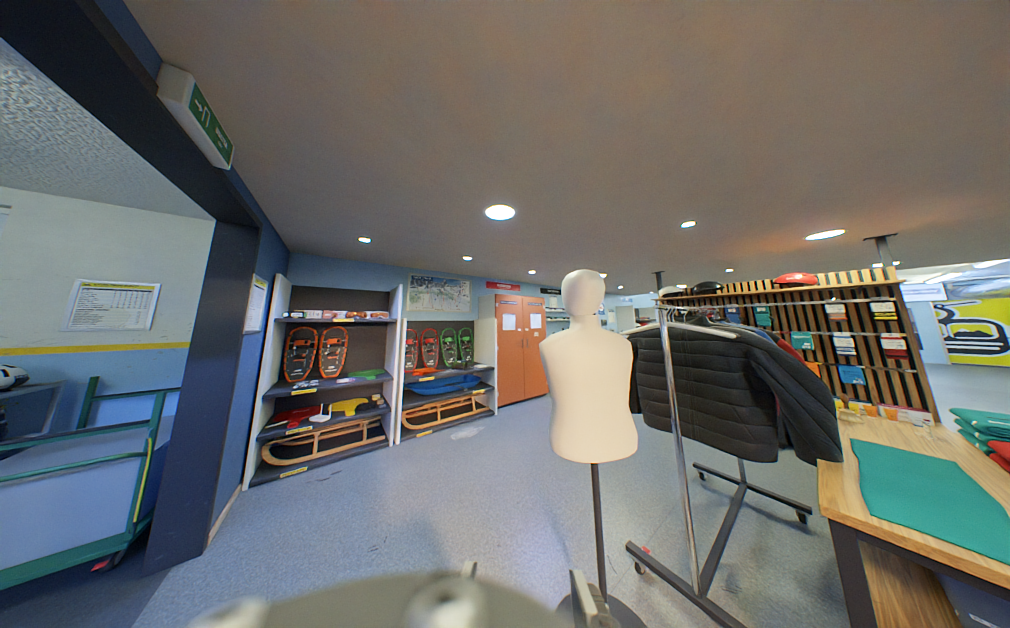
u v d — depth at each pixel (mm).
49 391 1423
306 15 511
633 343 1290
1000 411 2657
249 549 1097
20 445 918
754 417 901
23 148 1120
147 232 1722
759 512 1286
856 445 867
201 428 1119
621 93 691
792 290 2080
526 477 1591
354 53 583
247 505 1364
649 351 1208
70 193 1504
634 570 992
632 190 1204
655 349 1195
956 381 3941
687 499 859
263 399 1637
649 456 1826
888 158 979
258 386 1586
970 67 627
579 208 1391
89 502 1023
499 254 2324
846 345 1841
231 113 747
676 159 975
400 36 549
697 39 560
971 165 1028
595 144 889
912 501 600
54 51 472
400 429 2241
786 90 686
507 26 532
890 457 790
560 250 2209
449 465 1731
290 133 827
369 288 2550
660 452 1881
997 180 1141
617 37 554
